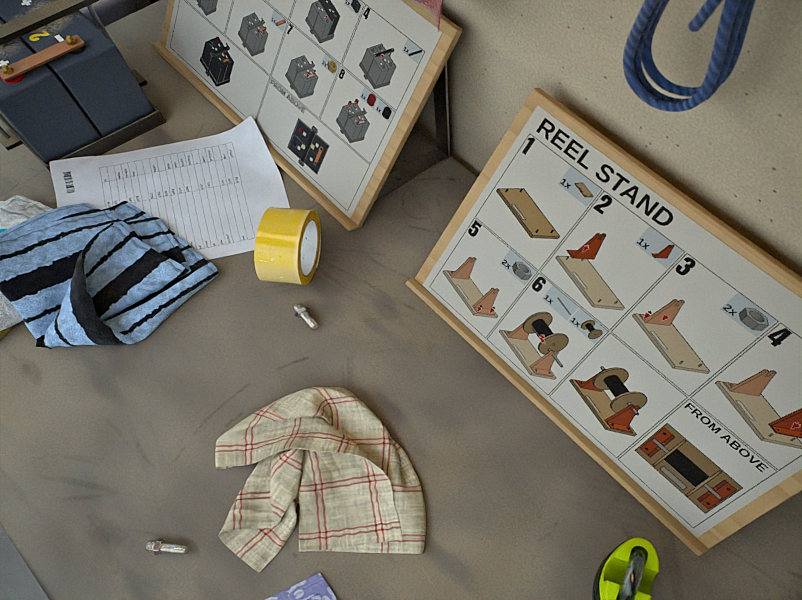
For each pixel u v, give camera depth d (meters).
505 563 0.909
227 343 1.049
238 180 1.163
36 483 0.981
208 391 1.021
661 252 0.813
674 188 0.790
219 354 1.043
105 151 1.197
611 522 0.922
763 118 0.673
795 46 0.603
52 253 1.059
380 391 1.007
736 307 0.780
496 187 0.924
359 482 0.947
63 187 1.173
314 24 1.035
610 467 0.931
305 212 1.023
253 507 0.947
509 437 0.972
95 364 1.046
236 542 0.934
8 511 0.969
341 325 1.051
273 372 1.027
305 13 1.040
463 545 0.920
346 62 1.019
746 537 0.909
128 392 1.026
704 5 0.560
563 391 0.955
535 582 0.899
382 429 0.968
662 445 0.887
